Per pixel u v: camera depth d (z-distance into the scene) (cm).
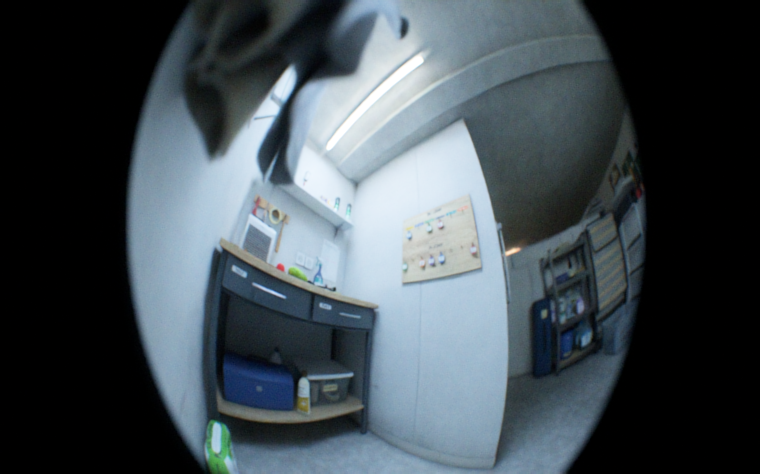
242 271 44.6
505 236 271.0
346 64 13.4
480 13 47.0
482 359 55.2
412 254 106.1
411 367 78.3
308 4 9.0
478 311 66.3
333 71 15.0
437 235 97.7
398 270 111.1
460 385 56.6
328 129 137.5
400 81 101.0
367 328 97.1
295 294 64.3
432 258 93.4
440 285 86.4
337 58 12.6
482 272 71.7
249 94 10.1
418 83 100.4
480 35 59.3
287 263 107.5
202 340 20.9
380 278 119.9
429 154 128.4
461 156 104.6
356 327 90.0
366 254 140.5
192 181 11.9
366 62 90.4
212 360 21.4
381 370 89.7
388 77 99.0
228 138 9.4
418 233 108.5
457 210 93.1
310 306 70.9
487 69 73.1
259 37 7.9
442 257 89.0
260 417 29.6
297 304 63.9
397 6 12.7
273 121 20.7
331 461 37.4
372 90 108.3
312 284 72.5
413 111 114.4
